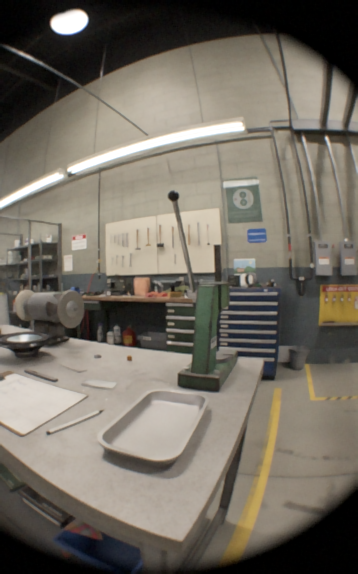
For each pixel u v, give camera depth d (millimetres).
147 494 255
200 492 253
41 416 447
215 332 650
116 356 907
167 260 3652
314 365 2693
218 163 3201
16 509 643
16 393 539
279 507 786
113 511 219
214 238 3314
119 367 789
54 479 269
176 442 378
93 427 432
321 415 1573
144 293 3188
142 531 190
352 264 2369
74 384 641
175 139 2595
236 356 762
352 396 1695
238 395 547
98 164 3222
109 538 584
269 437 1475
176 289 3298
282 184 2768
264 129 2779
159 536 180
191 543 556
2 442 333
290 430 1496
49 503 701
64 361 834
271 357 2454
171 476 293
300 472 1012
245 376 658
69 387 619
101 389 617
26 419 425
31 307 1078
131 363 828
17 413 442
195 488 262
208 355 606
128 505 232
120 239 4013
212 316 622
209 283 682
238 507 870
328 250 2521
